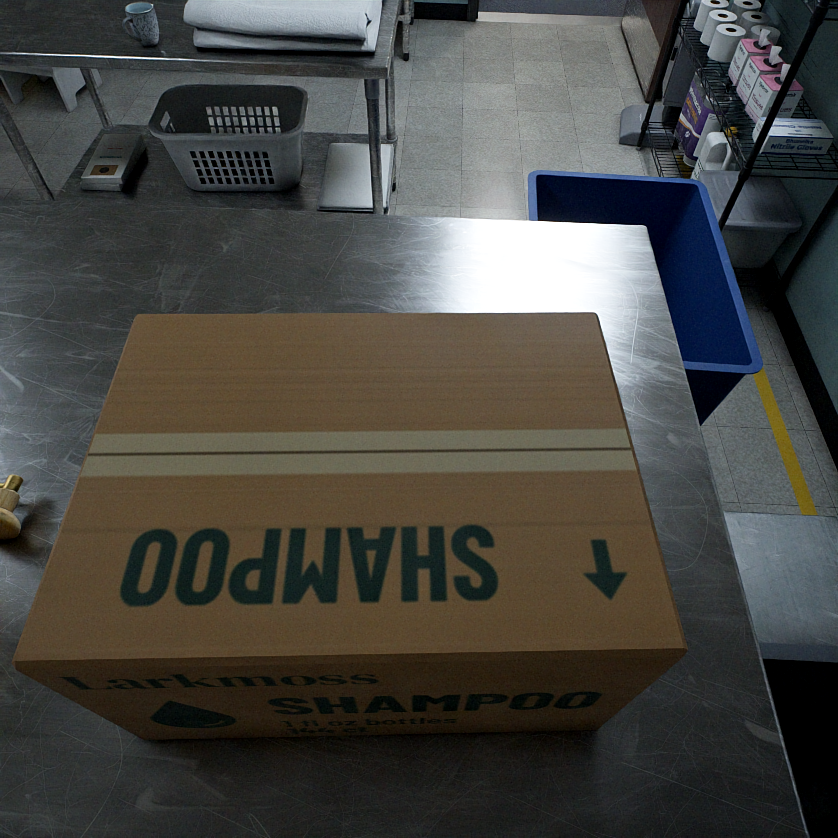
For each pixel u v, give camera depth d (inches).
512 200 117.82
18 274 26.54
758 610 68.21
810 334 90.43
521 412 14.12
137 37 75.97
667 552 19.37
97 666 10.81
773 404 89.35
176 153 94.43
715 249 65.95
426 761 15.86
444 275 26.90
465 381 14.64
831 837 45.86
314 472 13.10
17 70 129.43
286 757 15.86
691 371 56.76
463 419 13.98
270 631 11.12
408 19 143.02
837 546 72.89
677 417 22.51
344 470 13.14
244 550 12.03
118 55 75.94
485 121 134.80
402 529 12.35
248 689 12.18
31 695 16.65
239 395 14.29
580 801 15.39
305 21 74.54
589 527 12.43
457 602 11.48
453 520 12.48
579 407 14.23
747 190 95.92
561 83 145.47
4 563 18.84
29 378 23.15
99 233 28.25
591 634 11.17
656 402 22.90
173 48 77.27
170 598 11.45
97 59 76.15
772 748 16.15
